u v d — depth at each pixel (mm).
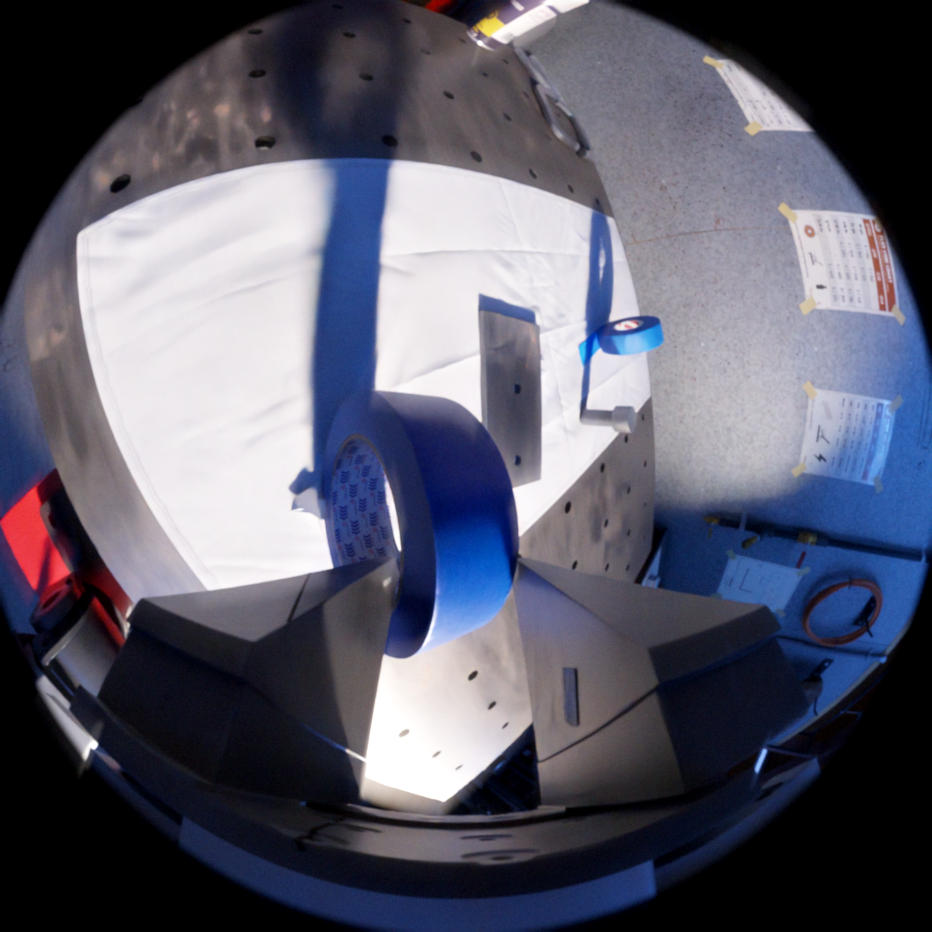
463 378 233
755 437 531
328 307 161
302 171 126
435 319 210
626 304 442
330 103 115
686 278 507
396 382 197
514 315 263
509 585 108
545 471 317
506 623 312
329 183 140
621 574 559
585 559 419
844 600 341
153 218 76
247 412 140
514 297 260
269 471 152
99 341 75
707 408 612
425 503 86
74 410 70
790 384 412
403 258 186
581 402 353
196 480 124
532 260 272
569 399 334
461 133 194
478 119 203
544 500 322
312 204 138
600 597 52
